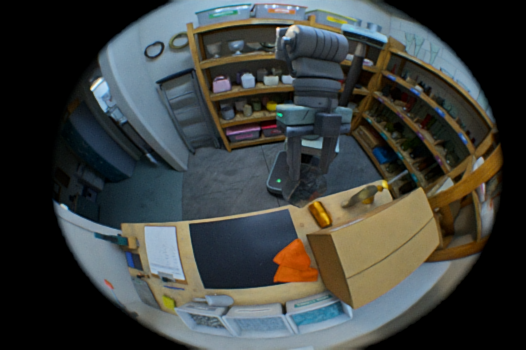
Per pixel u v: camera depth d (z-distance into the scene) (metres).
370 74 1.097
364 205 0.525
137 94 0.628
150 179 1.534
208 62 0.671
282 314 0.208
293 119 0.169
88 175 0.916
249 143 1.723
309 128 0.184
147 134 0.909
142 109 0.758
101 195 1.256
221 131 1.411
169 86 0.964
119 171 1.261
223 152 1.789
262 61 1.040
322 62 0.126
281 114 0.176
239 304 0.285
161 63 0.652
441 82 0.374
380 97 1.127
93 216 0.803
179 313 0.137
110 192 1.332
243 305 0.279
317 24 0.445
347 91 0.534
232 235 0.460
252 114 1.397
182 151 1.596
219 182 1.540
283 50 0.117
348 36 0.240
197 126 1.649
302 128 0.182
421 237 0.209
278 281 0.359
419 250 0.187
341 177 1.587
